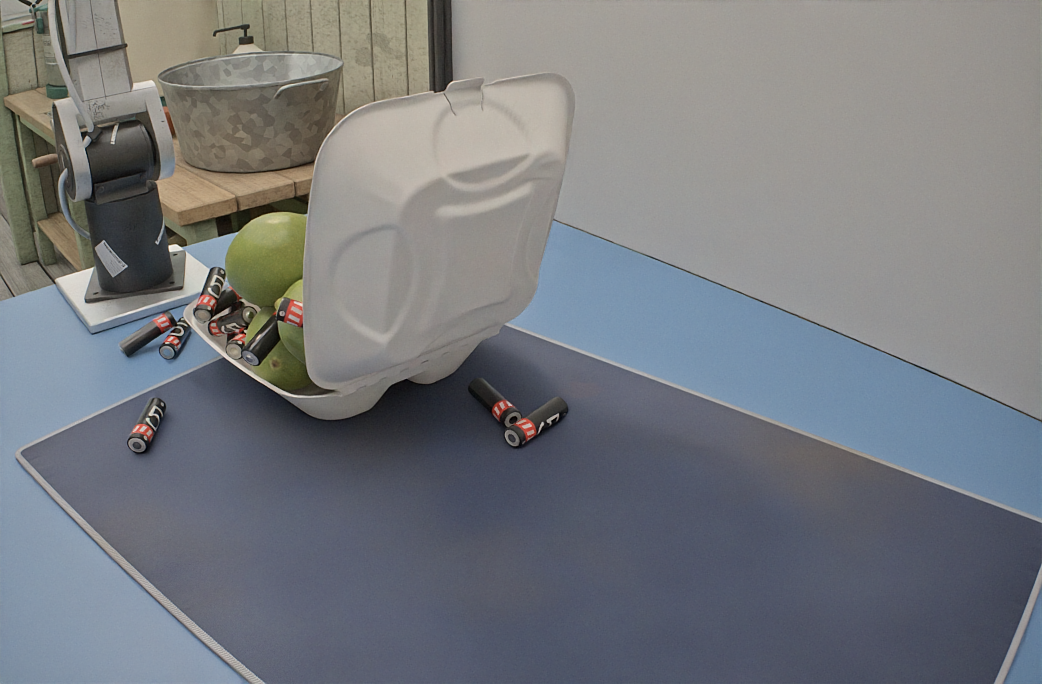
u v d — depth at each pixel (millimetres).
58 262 2777
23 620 399
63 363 645
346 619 413
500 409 563
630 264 814
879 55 582
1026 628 391
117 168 684
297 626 408
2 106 2503
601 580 439
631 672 383
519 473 522
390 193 418
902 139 592
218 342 636
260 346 510
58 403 592
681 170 766
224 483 509
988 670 365
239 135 1505
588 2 781
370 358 484
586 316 717
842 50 604
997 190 546
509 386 612
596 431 562
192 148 1566
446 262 463
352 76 1880
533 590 433
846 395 605
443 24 941
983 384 600
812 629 403
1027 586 415
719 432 560
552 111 479
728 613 416
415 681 379
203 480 511
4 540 455
